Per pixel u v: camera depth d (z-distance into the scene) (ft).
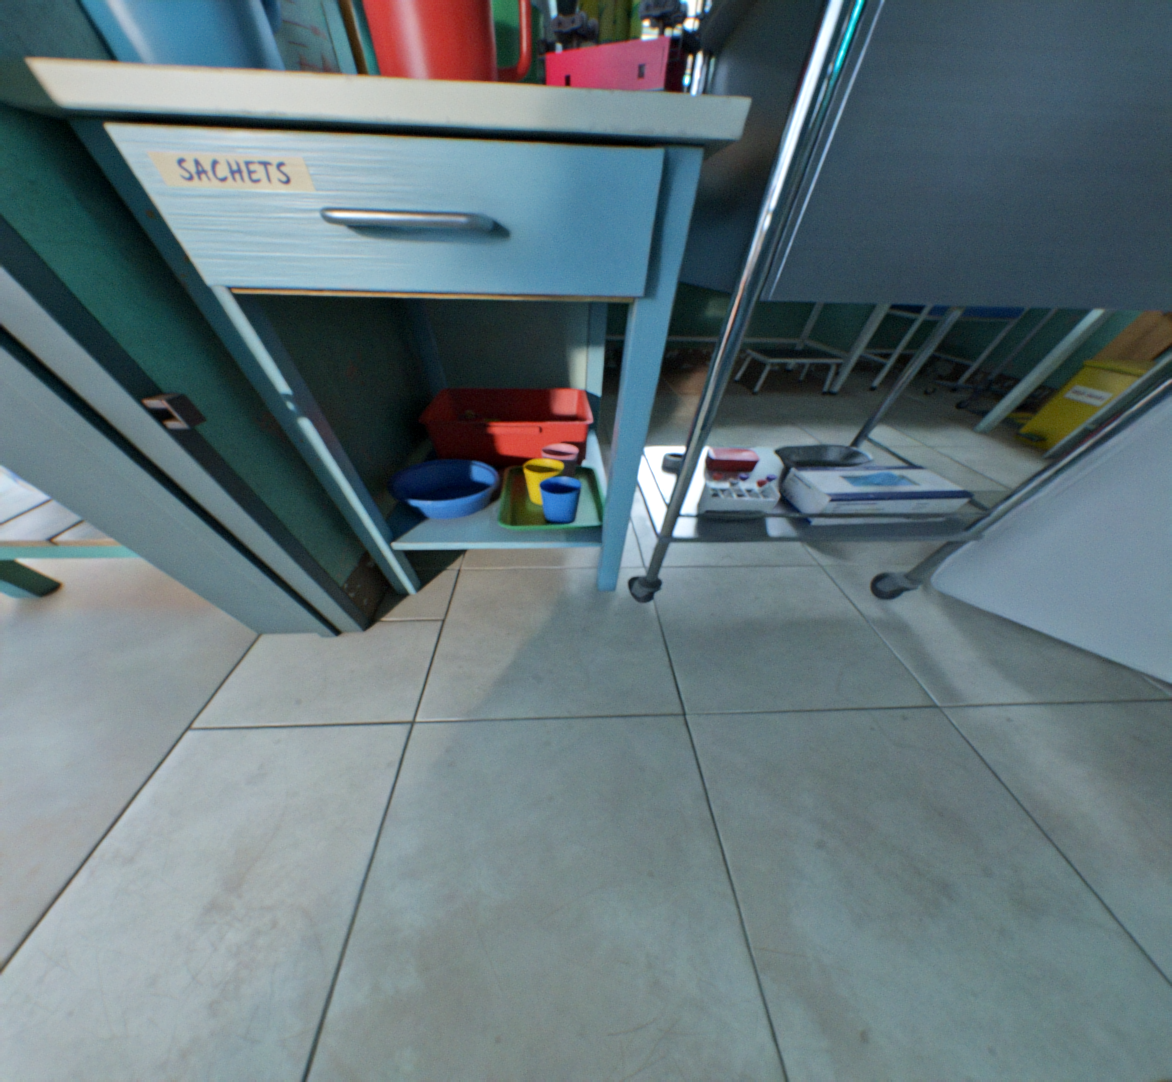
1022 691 2.106
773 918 1.356
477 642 2.274
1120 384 4.191
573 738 1.840
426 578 2.701
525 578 2.727
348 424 2.165
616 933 1.316
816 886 1.428
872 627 2.456
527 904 1.369
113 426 1.137
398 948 1.275
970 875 1.466
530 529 2.278
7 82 0.786
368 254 1.047
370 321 2.439
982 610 2.590
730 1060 1.114
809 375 7.703
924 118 0.829
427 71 0.836
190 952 1.256
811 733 1.889
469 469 2.610
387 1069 1.087
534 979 1.229
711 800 1.645
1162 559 1.876
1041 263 1.056
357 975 1.226
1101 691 2.118
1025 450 4.858
